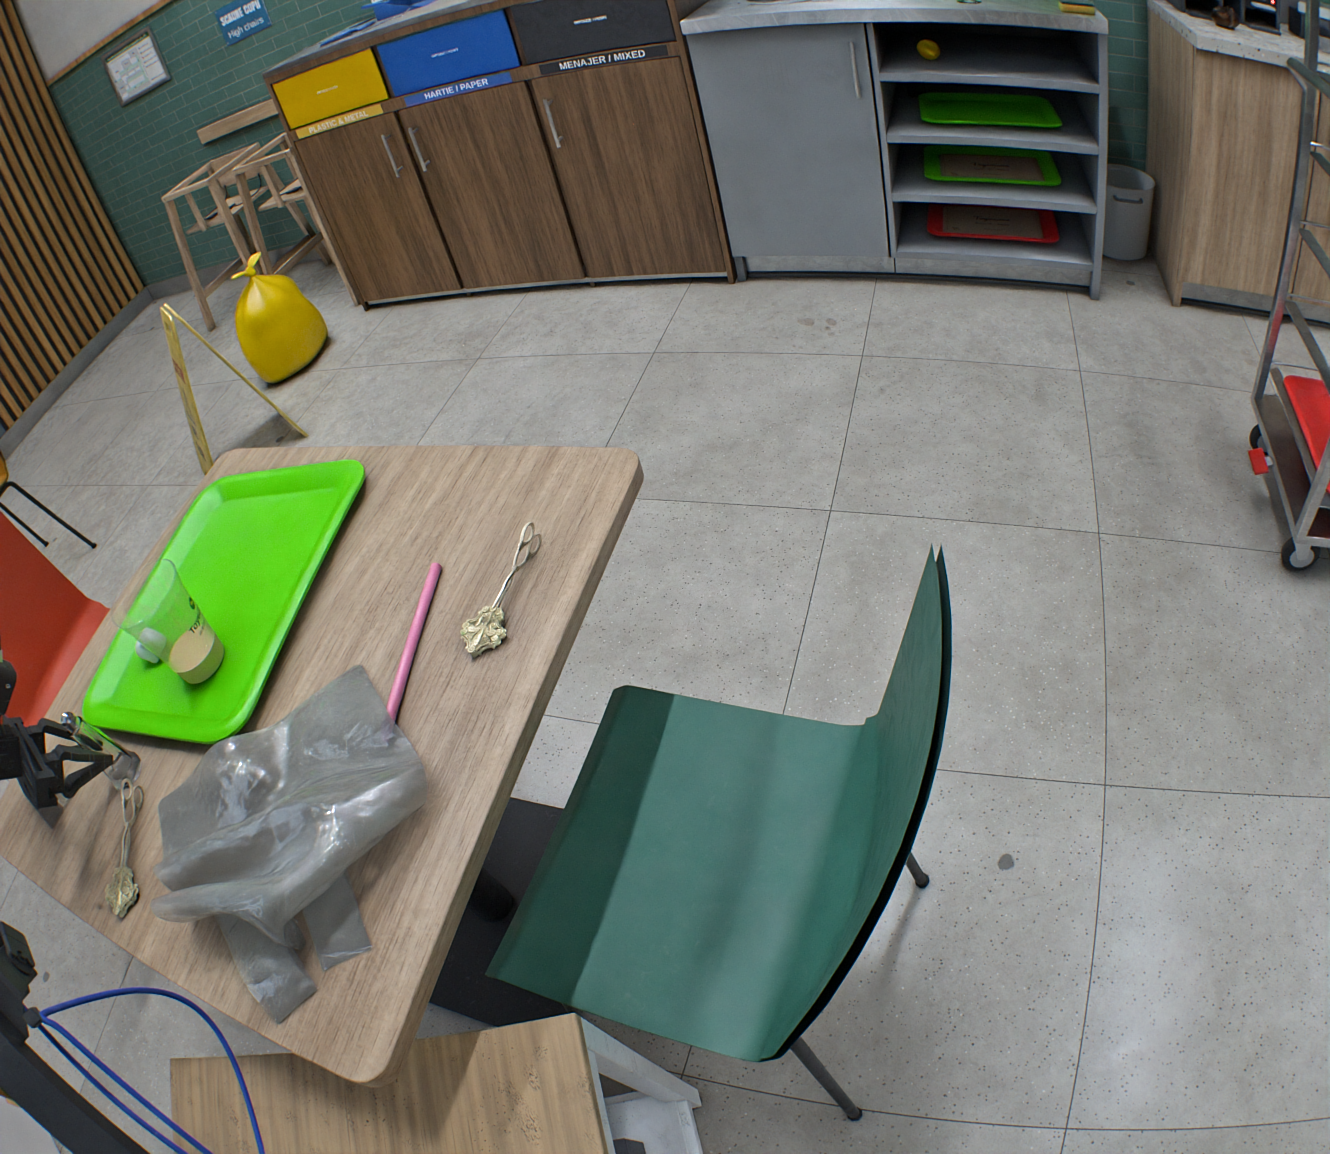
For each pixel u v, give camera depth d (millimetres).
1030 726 1401
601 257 2617
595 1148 570
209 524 1025
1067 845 1242
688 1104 995
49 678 1286
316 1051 545
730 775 970
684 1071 1140
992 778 1355
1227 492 1632
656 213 2433
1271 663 1340
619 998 812
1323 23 1402
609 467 917
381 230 2724
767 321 2385
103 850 707
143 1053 1253
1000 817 1306
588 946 861
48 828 739
